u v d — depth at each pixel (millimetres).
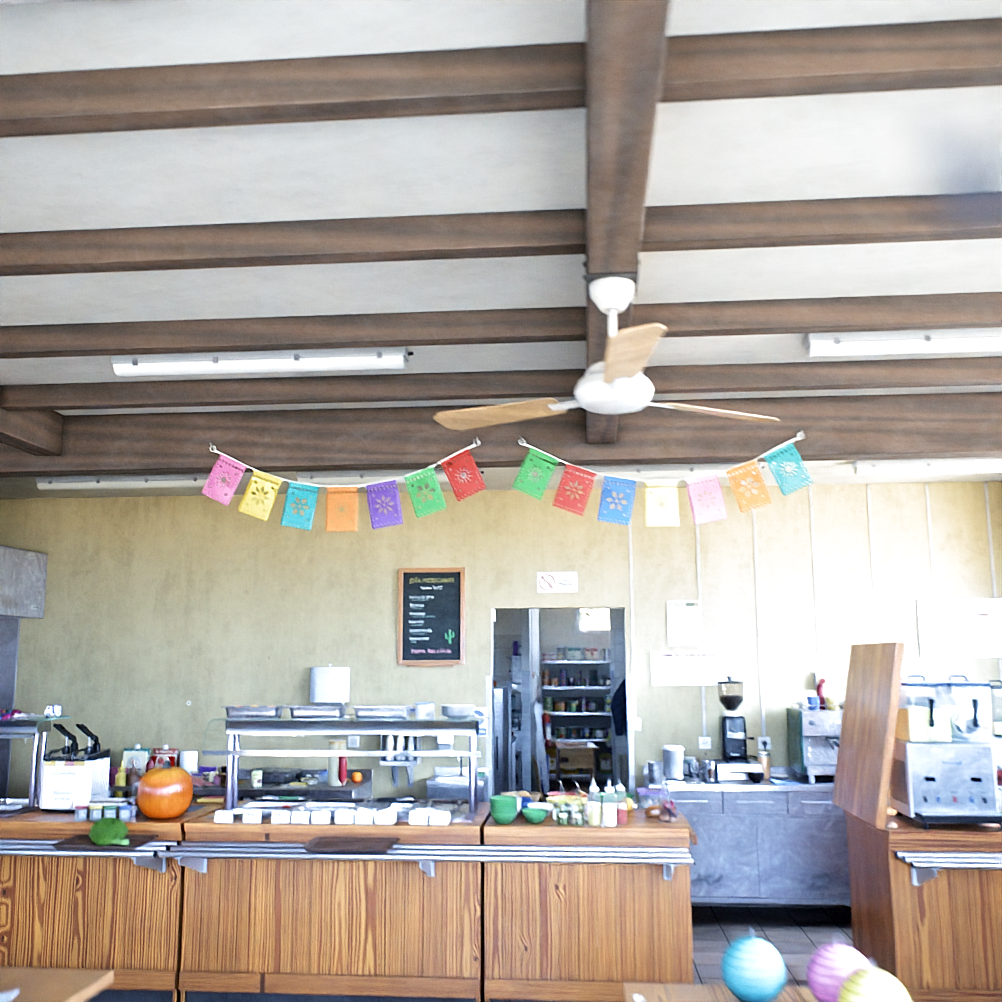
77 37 2104
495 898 4882
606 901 4835
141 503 7878
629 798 5408
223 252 2977
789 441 4900
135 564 7802
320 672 7382
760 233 2844
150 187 2767
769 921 6605
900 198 2825
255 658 7599
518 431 5064
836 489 7418
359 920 4922
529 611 12252
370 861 4963
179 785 5162
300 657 7569
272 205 2878
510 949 4838
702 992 2924
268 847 4822
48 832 5115
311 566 7675
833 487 7422
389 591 7591
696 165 2654
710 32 2093
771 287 3520
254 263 3019
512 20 2052
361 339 3754
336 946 4912
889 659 4958
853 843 5398
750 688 7243
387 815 5000
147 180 2727
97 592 7793
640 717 7278
